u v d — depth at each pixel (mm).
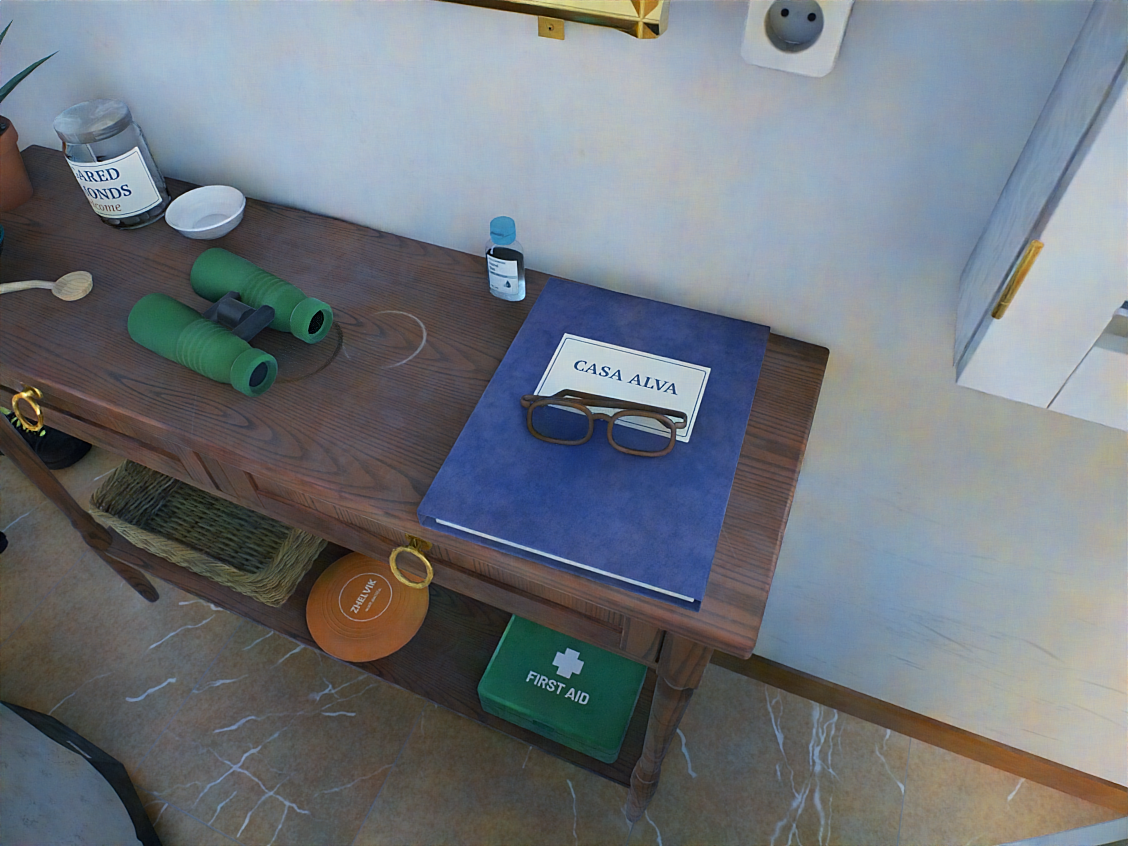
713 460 592
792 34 512
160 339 659
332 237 825
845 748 1221
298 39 710
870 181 593
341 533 717
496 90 668
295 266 792
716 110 602
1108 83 381
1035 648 947
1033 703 1041
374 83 714
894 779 1188
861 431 795
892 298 663
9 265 799
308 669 1314
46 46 854
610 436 588
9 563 1452
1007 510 793
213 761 1210
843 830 1139
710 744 1228
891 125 555
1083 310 456
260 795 1176
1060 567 823
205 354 646
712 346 677
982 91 513
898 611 1007
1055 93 481
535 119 674
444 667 1104
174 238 827
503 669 1025
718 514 559
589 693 1002
